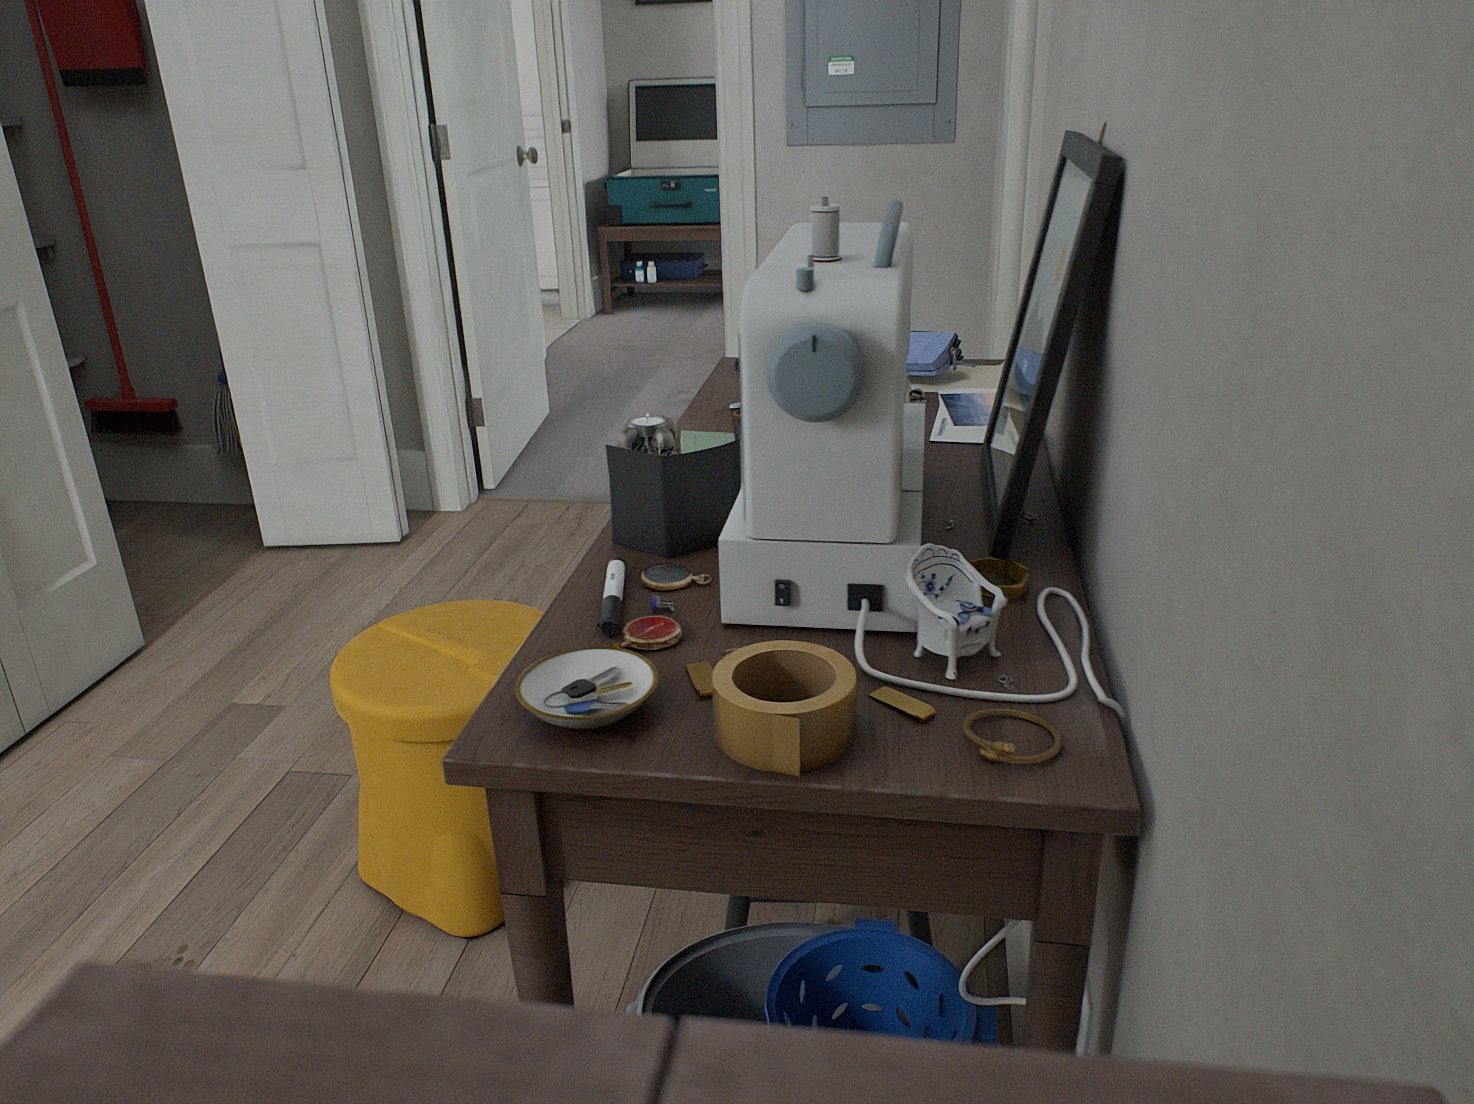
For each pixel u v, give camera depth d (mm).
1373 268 413
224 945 1702
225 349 2870
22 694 2231
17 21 2962
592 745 826
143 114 3008
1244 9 600
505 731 847
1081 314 1191
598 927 1711
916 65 2642
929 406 1579
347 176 2750
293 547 3114
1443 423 353
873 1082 223
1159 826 732
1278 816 497
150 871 1865
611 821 852
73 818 2006
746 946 1328
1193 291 692
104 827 1979
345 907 1770
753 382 892
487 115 3390
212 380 3298
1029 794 755
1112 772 774
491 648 1706
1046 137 1629
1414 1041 357
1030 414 1038
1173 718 704
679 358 4919
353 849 1901
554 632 991
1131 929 810
